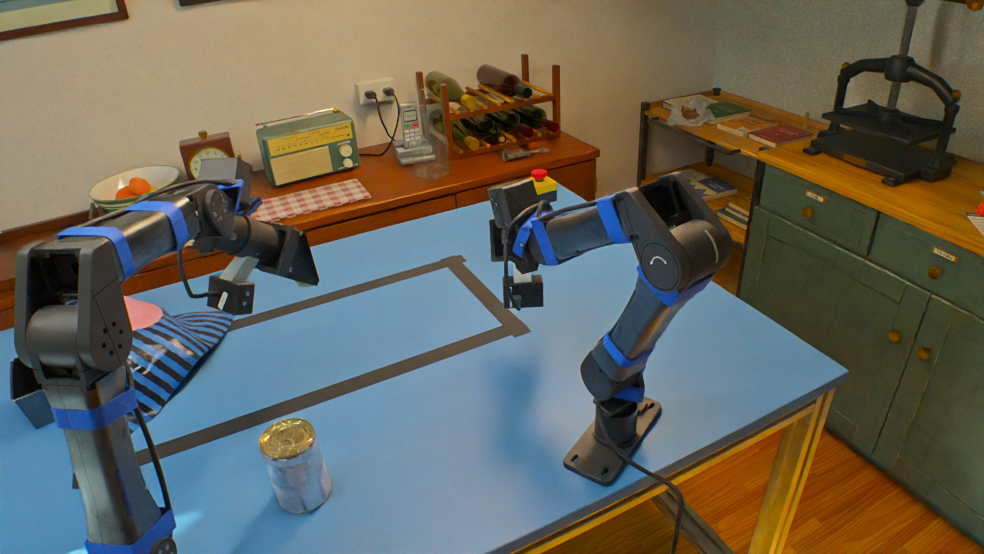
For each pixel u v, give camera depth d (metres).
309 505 0.839
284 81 1.940
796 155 1.897
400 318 1.233
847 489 1.839
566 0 2.251
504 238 0.930
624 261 1.375
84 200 1.821
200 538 0.811
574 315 1.210
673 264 0.651
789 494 1.164
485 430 0.962
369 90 2.030
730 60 2.605
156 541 0.651
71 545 0.802
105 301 0.570
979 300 1.429
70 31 1.618
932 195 1.616
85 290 0.552
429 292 1.308
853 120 1.796
